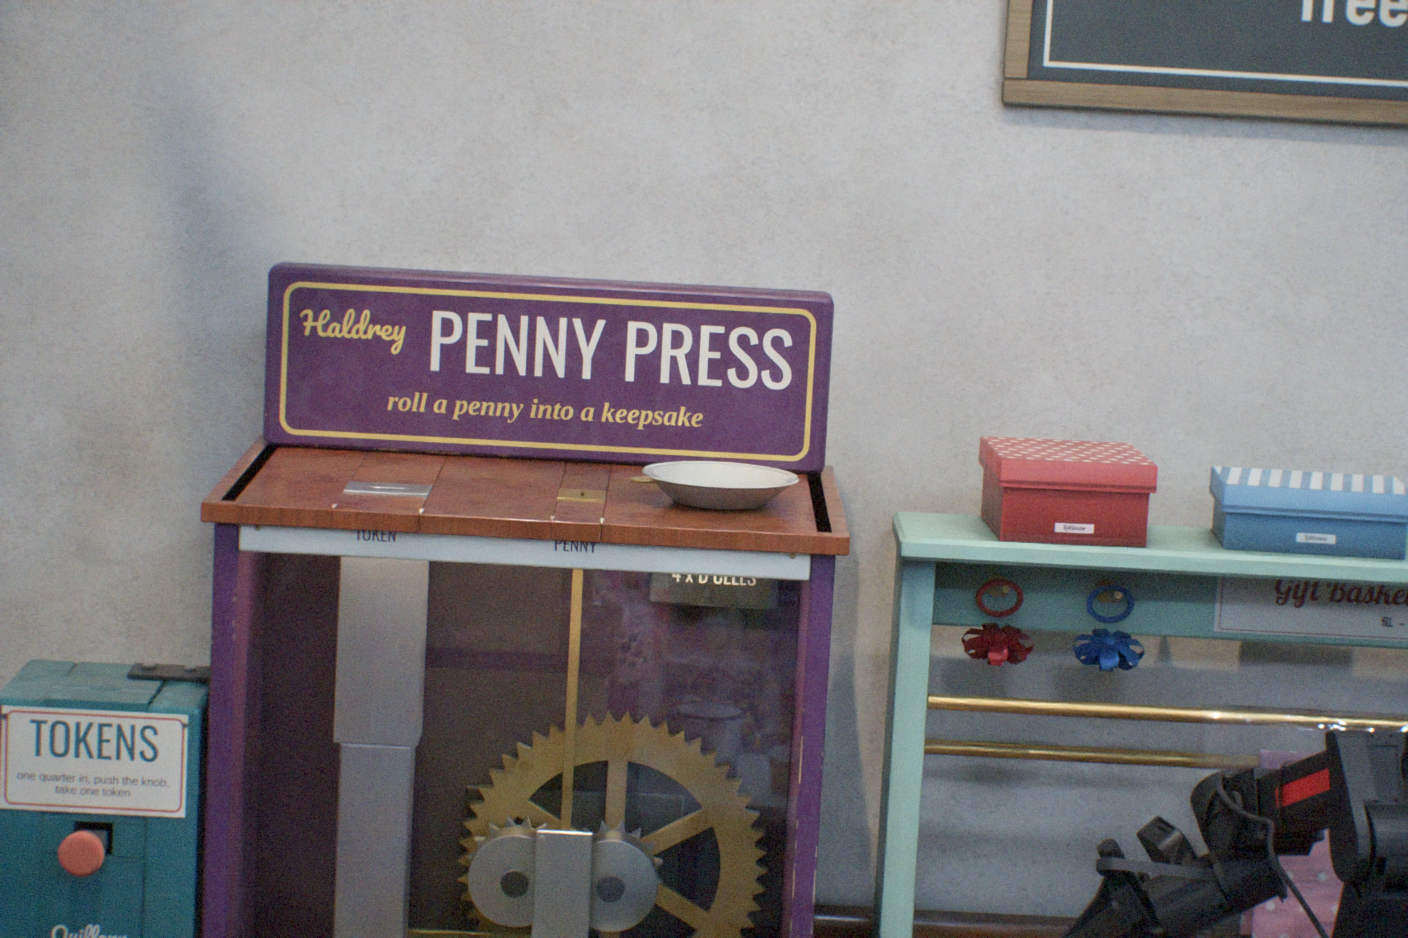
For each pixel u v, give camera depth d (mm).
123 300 3253
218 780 2854
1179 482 3292
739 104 3232
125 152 3232
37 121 3226
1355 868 2647
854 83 3231
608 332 3102
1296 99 3222
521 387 3109
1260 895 2952
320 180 3238
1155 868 2945
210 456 3277
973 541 3073
